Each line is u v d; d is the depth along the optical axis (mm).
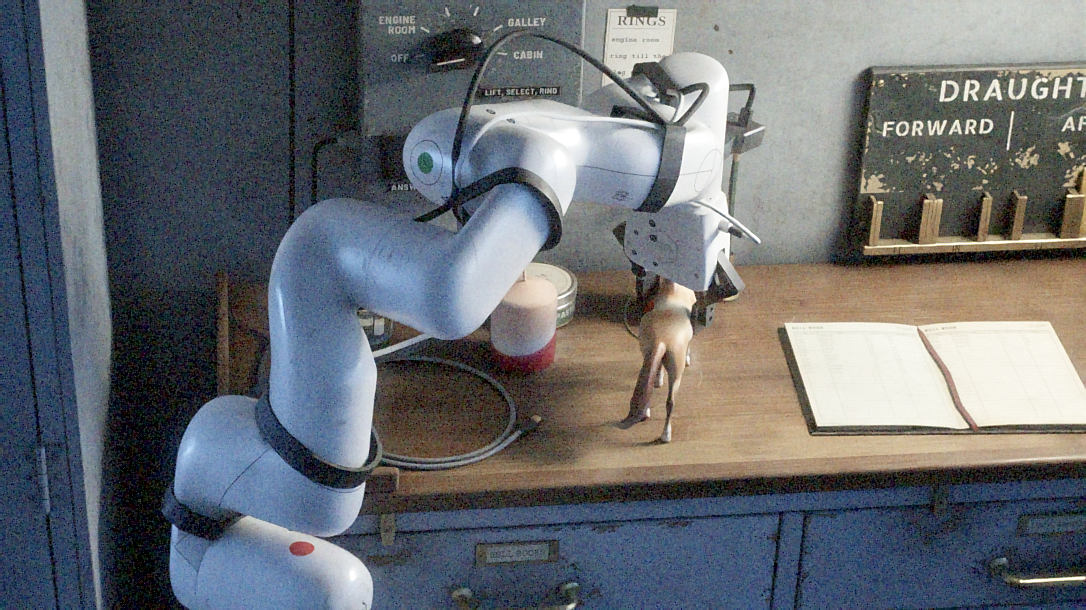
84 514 1982
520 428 2175
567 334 2359
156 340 2468
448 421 2200
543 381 2273
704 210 2075
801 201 2483
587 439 2178
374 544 2137
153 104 2318
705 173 1935
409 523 2129
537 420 2191
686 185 1920
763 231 2497
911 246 2491
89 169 2168
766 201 2477
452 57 2172
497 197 1683
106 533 2191
